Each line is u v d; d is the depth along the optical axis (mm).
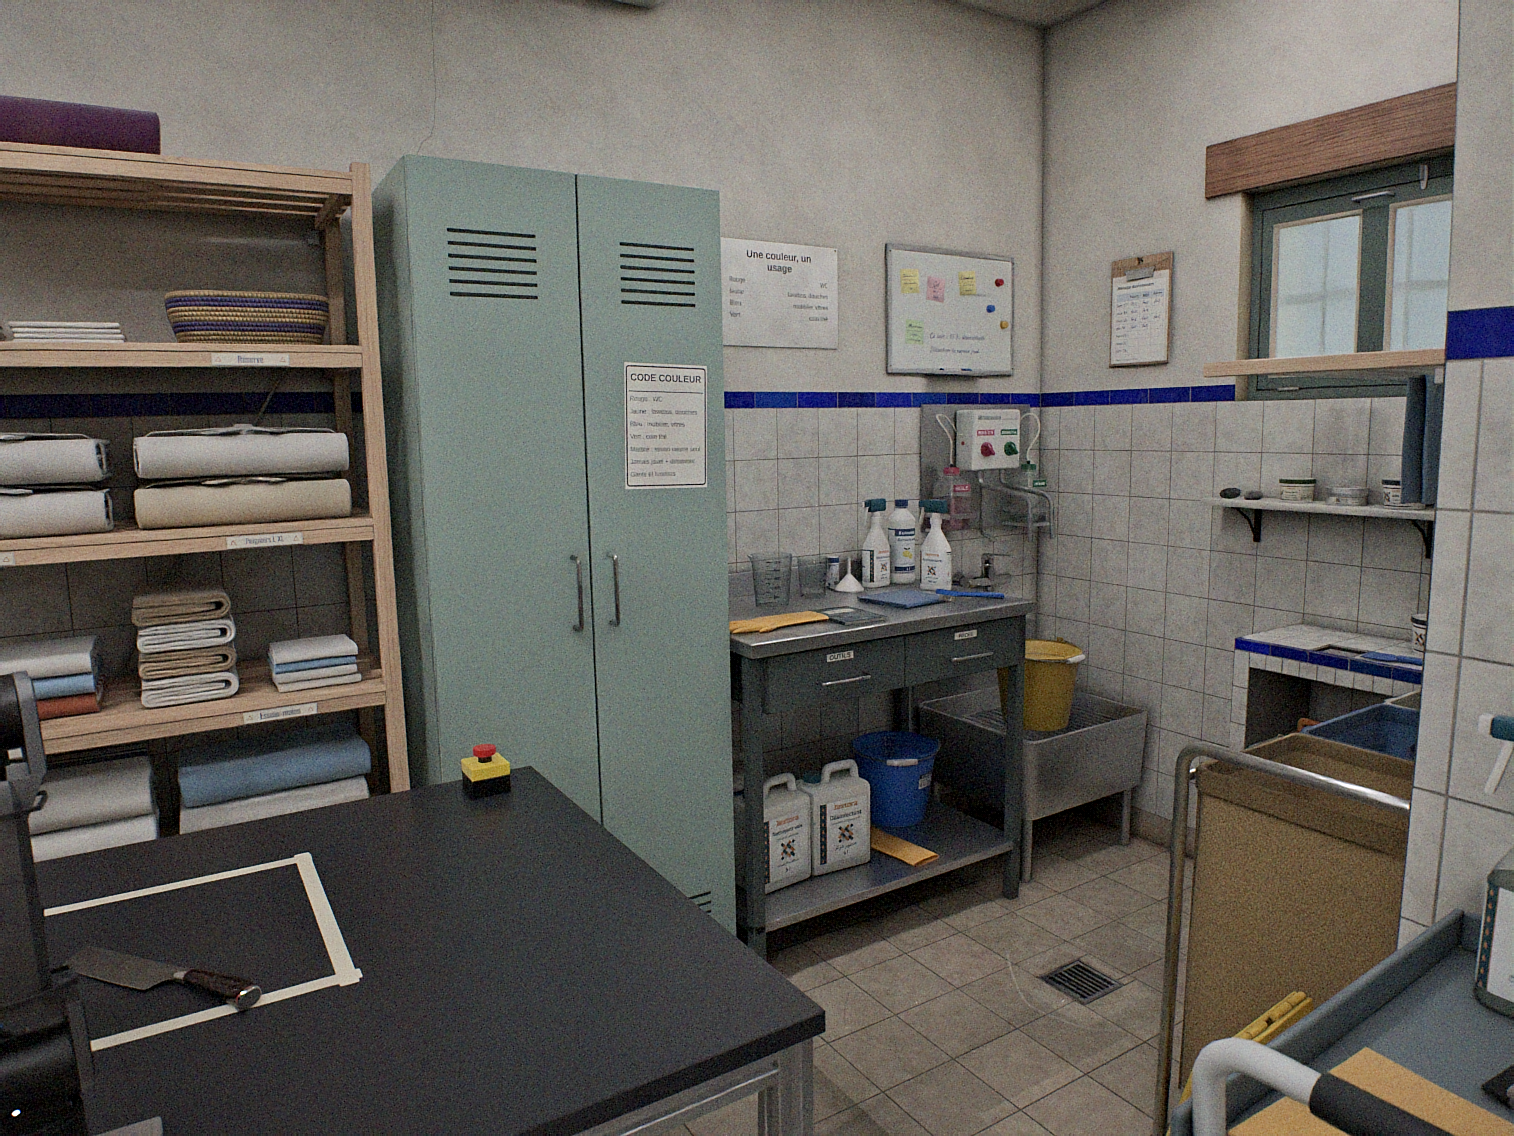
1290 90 2579
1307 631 2599
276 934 1213
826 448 2983
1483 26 888
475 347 1885
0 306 1888
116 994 1076
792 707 2317
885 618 2472
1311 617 2670
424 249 1815
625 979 1107
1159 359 2996
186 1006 1054
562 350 1977
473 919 1251
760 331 2811
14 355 1584
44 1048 722
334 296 2182
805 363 2910
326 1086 922
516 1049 980
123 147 1670
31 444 1660
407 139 2260
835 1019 2272
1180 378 2960
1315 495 2631
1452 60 2236
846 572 3055
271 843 1492
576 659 2066
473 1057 967
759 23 2707
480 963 1144
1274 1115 706
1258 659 2484
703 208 2107
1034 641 3294
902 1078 2055
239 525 1834
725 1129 1911
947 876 2995
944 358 3176
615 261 2016
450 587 1910
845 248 2941
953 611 2569
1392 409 2438
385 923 1241
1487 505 928
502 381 1920
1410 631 2447
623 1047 982
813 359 2923
